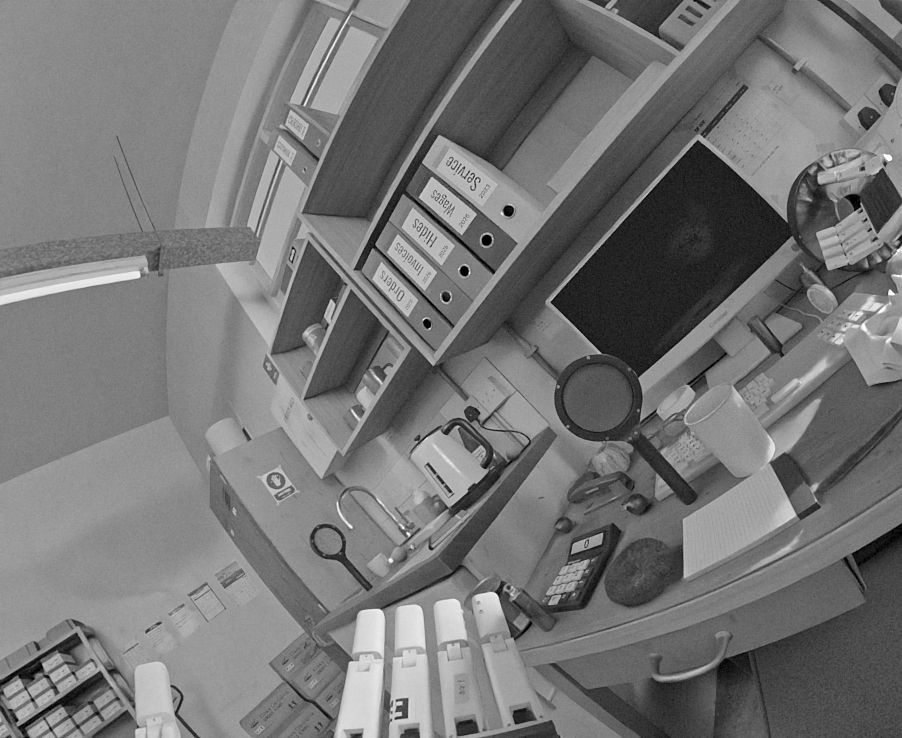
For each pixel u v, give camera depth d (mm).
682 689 666
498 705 103
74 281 822
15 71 547
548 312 1003
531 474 894
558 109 799
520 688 109
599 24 511
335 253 926
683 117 669
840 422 282
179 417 3151
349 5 921
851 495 211
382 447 1527
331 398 1403
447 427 967
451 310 820
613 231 692
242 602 2787
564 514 810
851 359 329
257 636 2676
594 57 705
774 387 434
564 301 789
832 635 300
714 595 271
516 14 529
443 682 115
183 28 1074
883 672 209
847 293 436
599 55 665
